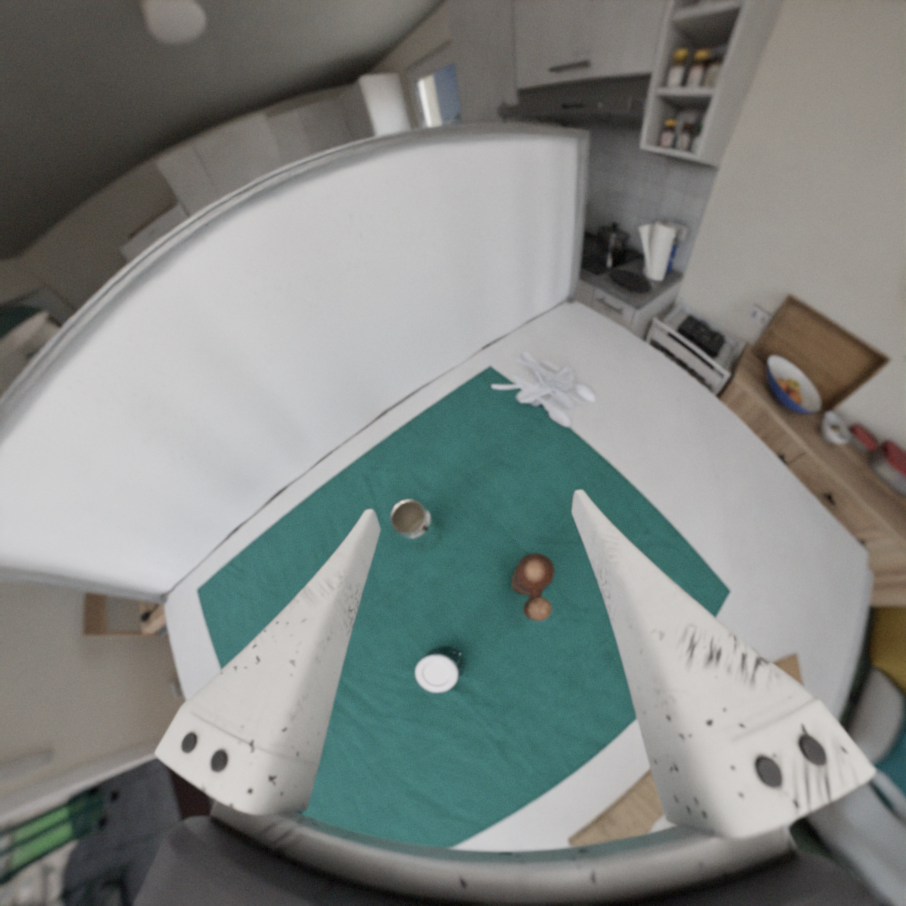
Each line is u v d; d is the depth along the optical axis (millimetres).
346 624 74
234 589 520
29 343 1223
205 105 662
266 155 1159
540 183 458
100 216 825
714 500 452
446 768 292
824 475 457
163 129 638
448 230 455
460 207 428
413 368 675
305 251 340
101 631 548
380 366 611
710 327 928
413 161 310
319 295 411
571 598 435
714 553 398
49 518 203
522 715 336
